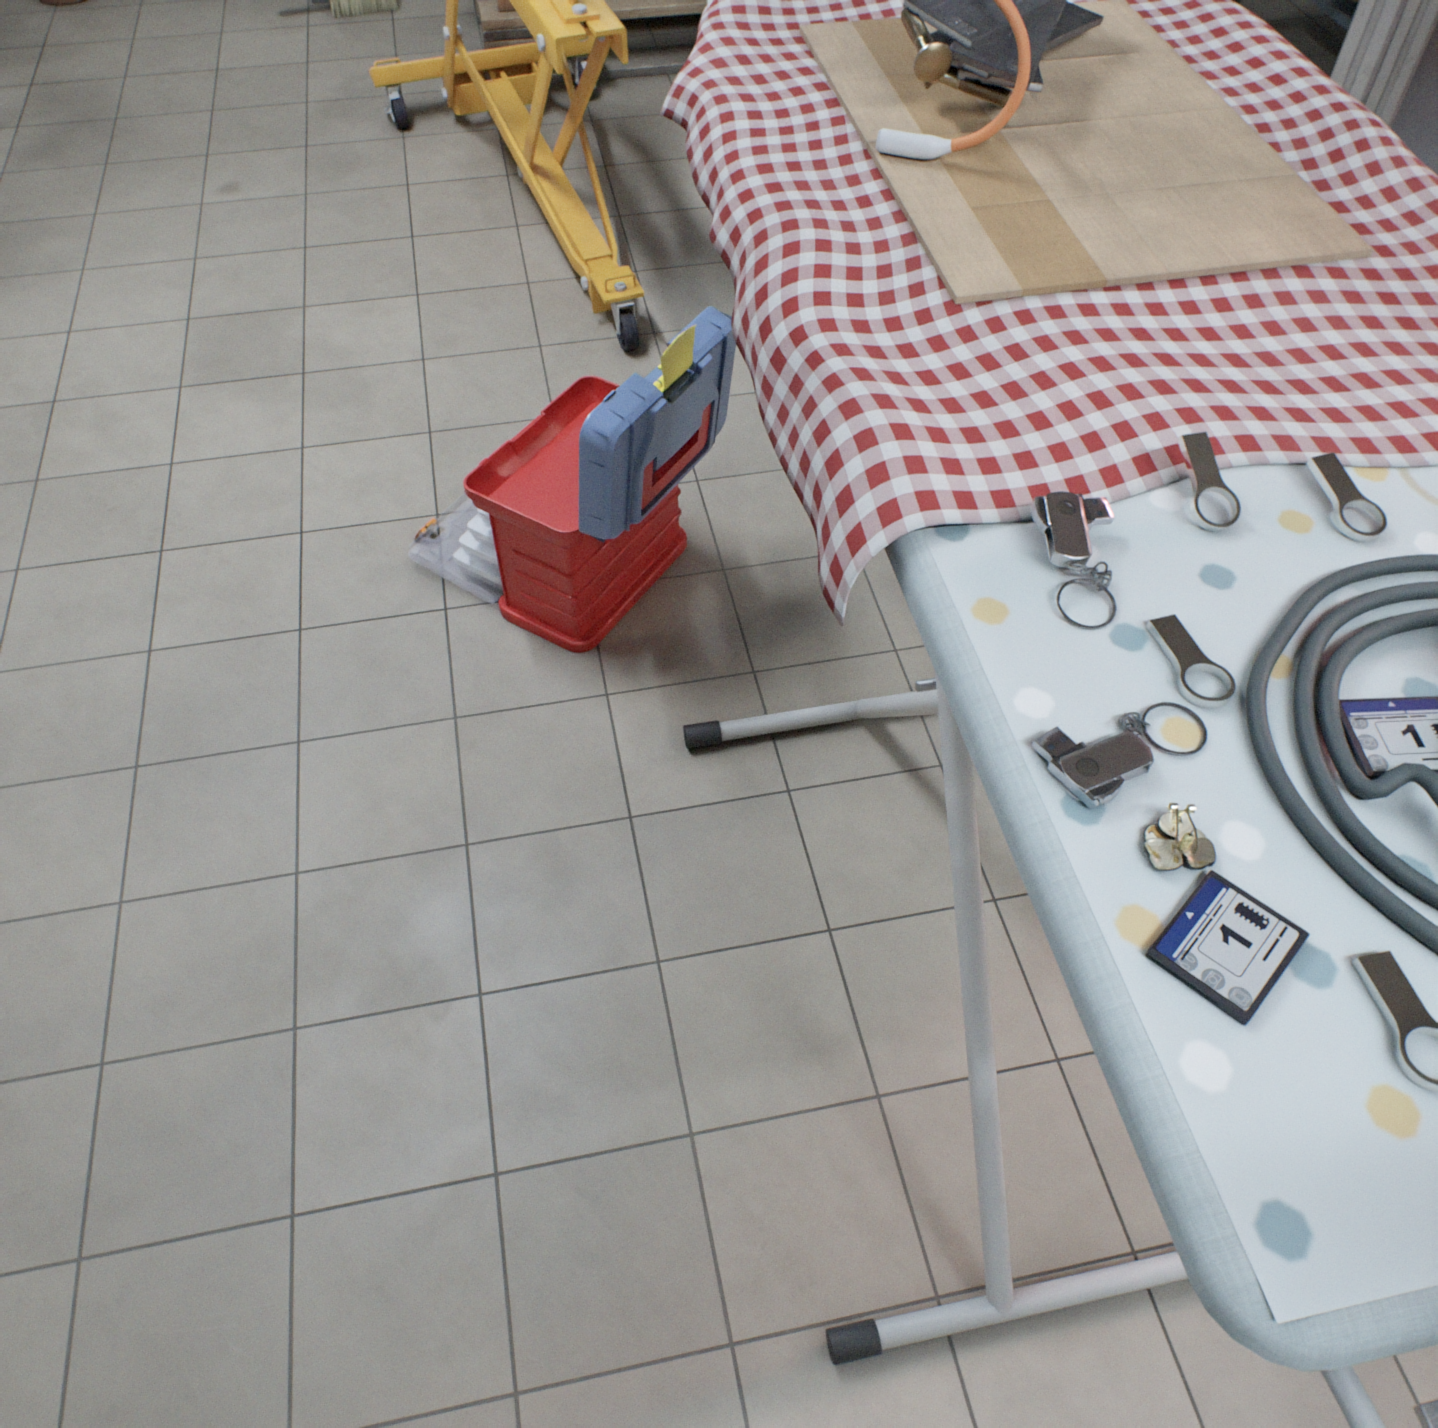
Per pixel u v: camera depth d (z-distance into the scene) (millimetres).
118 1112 1254
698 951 1374
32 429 1943
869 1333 1101
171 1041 1302
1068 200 686
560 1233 1183
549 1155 1230
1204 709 461
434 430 1949
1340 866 413
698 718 1585
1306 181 710
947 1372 1110
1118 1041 381
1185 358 600
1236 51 809
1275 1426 1085
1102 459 551
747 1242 1179
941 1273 1163
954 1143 1241
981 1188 1092
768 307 633
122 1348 1117
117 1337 1122
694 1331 1129
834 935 1388
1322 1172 353
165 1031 1309
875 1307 1144
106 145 2522
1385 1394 1102
